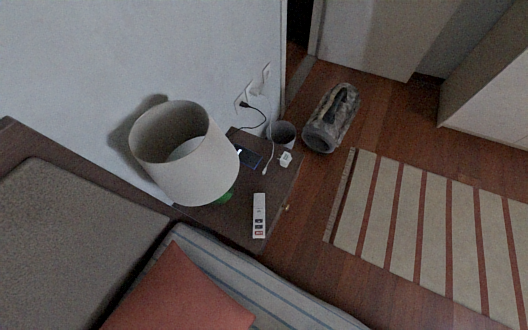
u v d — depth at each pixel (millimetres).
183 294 545
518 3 1210
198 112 537
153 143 549
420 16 1444
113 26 394
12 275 356
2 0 270
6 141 300
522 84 1120
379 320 1001
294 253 1171
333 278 1100
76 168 399
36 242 371
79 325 532
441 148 1496
